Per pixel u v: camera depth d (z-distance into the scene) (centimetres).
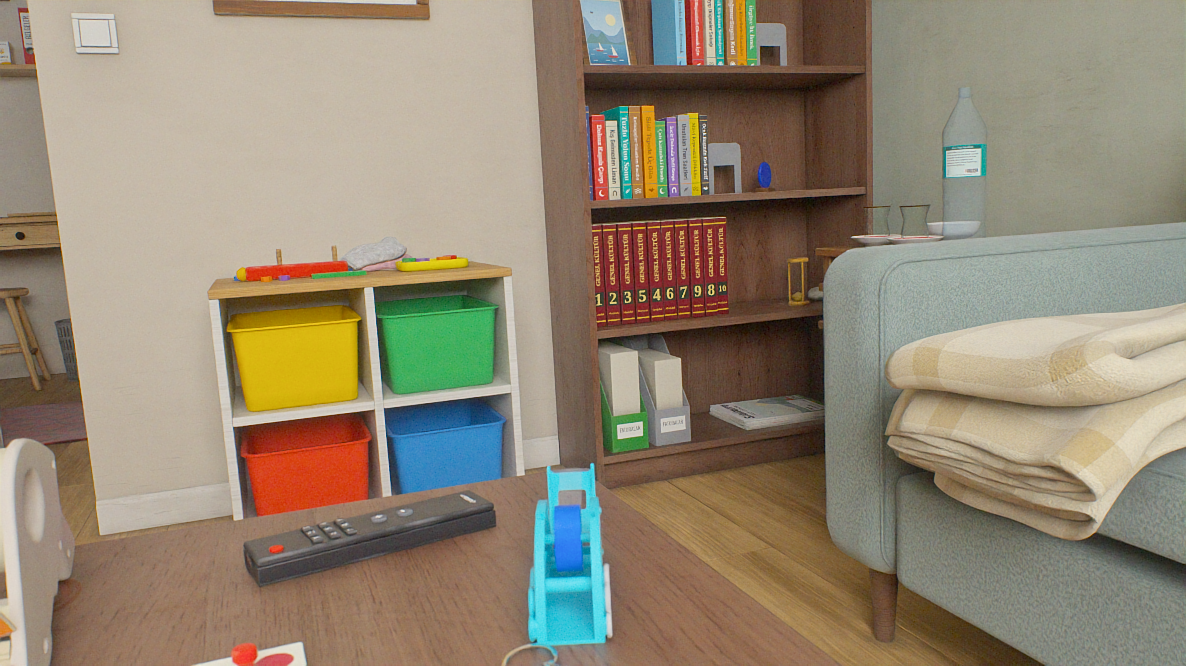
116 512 203.9
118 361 201.5
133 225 199.3
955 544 112.2
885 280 119.8
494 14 221.6
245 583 60.2
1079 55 187.8
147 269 201.3
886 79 244.7
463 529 67.0
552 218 226.1
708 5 220.4
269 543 62.1
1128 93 178.3
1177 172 170.5
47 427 318.9
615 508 71.2
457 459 193.1
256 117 205.5
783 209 254.4
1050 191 198.1
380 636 51.5
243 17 202.1
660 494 211.3
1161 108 172.2
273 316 207.3
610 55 216.9
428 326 187.2
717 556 172.7
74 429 313.2
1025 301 126.8
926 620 142.6
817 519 189.6
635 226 216.4
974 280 123.6
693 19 220.5
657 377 219.9
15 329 396.2
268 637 52.1
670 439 221.5
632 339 240.7
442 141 220.8
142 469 205.9
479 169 224.9
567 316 222.7
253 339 175.4
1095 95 185.3
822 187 248.5
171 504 207.8
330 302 213.9
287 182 209.5
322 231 213.5
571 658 47.9
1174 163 170.9
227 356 182.5
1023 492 85.5
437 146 220.6
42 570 49.6
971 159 182.7
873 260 121.8
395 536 64.2
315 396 181.7
